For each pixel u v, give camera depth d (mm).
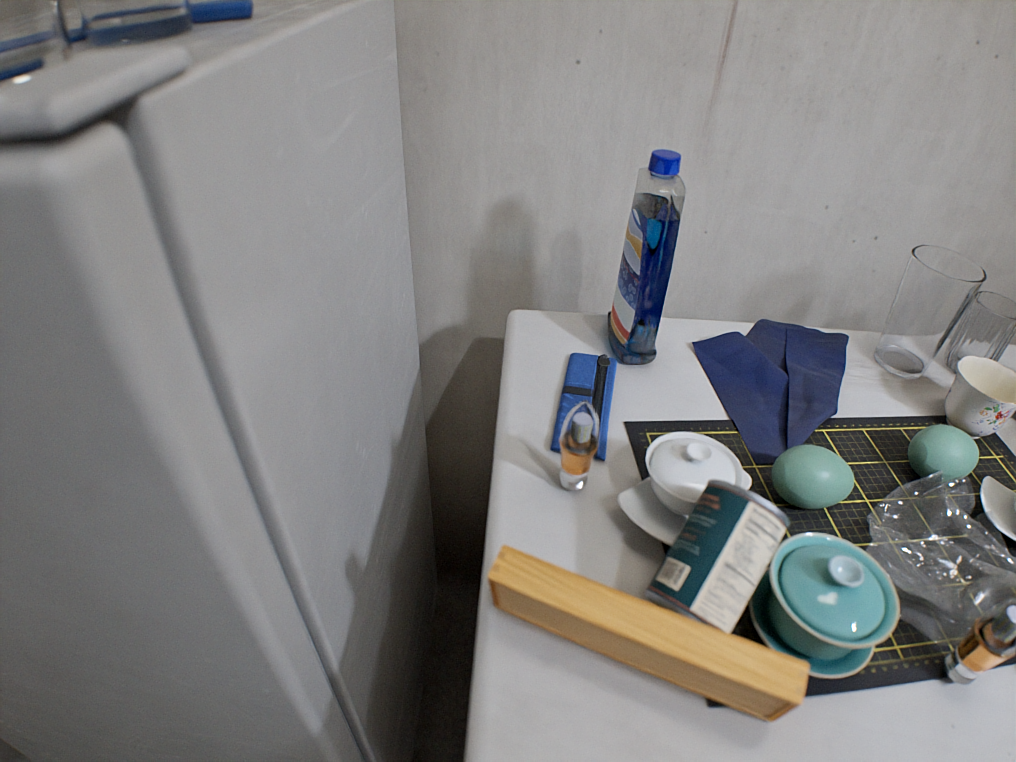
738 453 595
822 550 424
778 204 807
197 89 263
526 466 577
